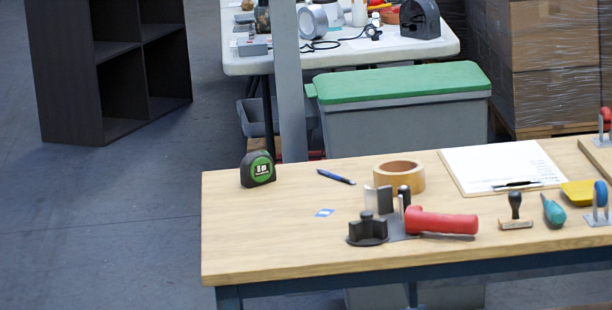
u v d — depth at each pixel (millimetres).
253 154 2975
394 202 2822
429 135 4178
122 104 6718
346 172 3025
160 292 4702
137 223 5367
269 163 2980
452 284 2754
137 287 4758
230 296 2573
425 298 4350
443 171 2981
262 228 2739
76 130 6409
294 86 4421
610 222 2613
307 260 2562
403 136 4173
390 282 2592
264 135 5777
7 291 4803
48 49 6347
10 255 5136
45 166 6157
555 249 2570
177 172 5931
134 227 5327
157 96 7075
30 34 6370
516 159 3007
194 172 5913
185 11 9162
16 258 5102
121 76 6672
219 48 8064
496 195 2813
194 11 9137
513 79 5535
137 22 6539
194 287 4722
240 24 5070
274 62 4405
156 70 7031
